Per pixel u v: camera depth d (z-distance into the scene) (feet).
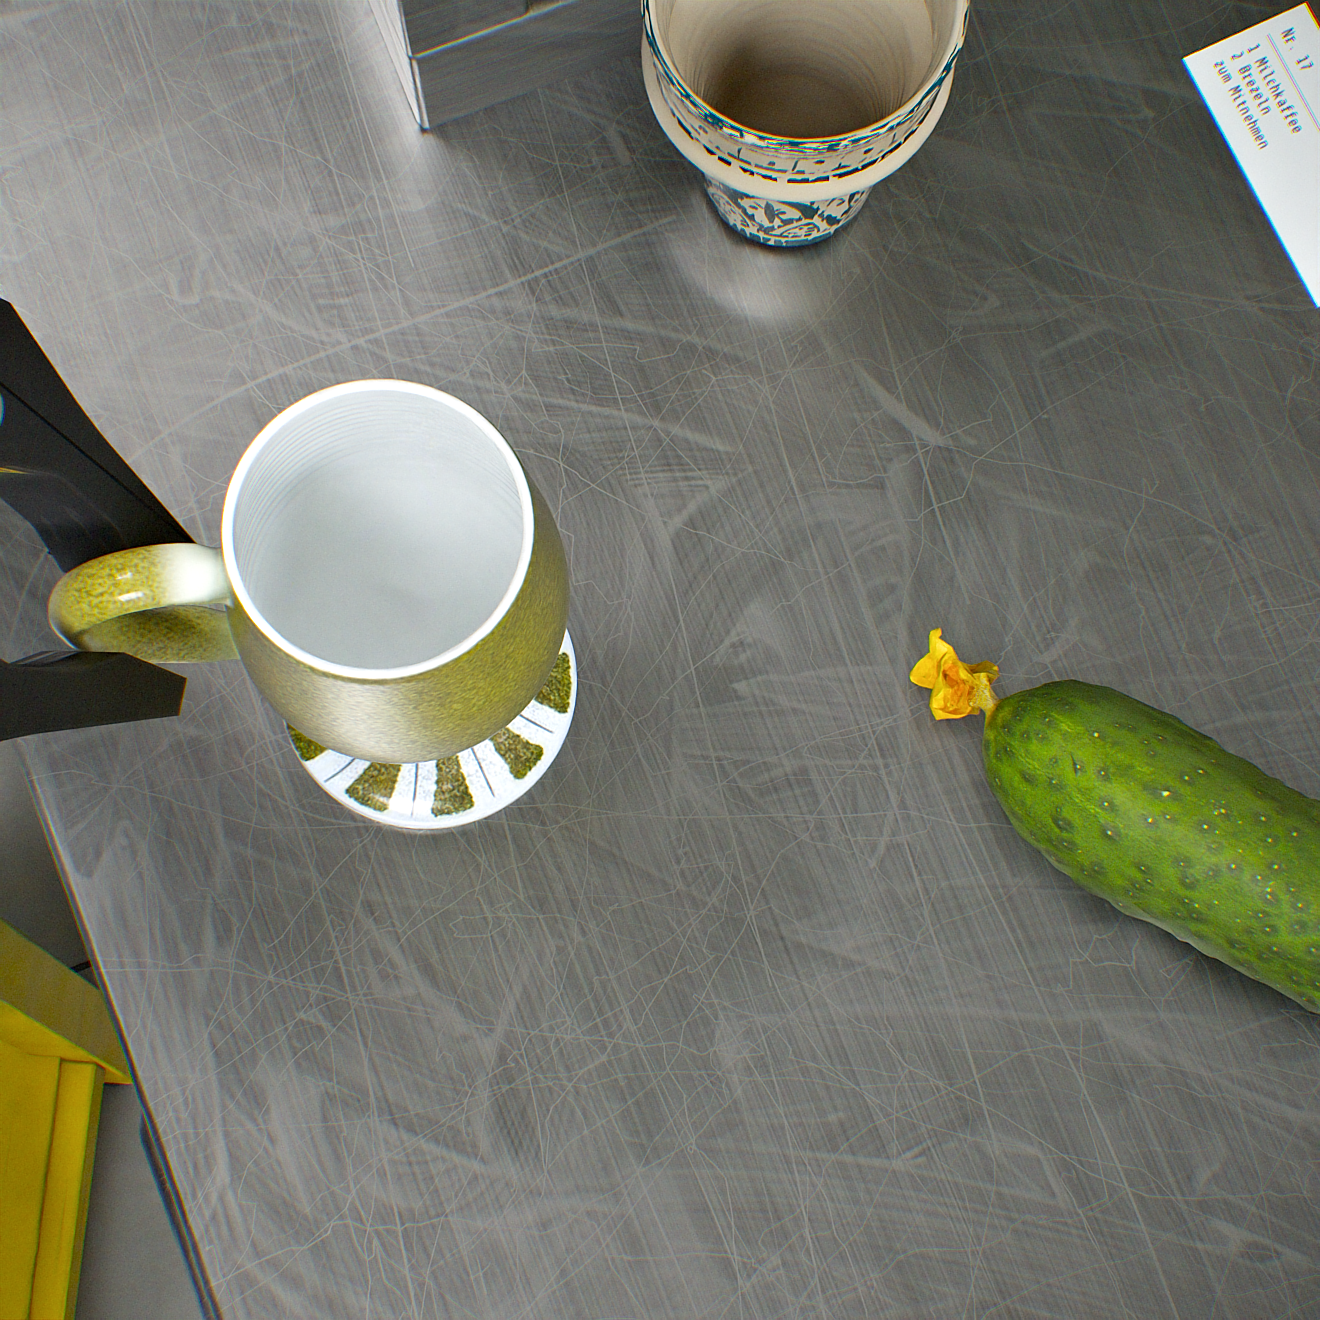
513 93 2.842
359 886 2.693
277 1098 2.651
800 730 2.726
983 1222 2.629
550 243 2.830
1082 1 2.886
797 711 2.730
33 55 2.870
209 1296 2.616
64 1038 4.856
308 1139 2.643
